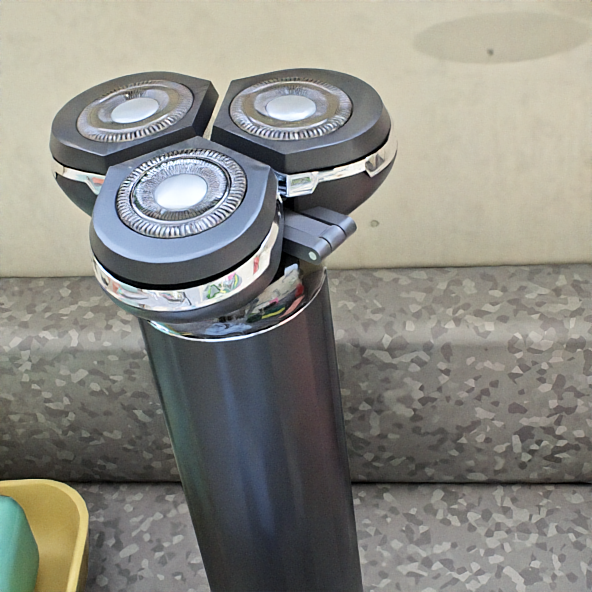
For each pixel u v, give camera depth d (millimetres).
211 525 270
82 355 321
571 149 298
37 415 339
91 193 226
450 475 337
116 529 345
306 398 245
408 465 336
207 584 326
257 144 215
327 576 282
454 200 312
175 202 206
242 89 231
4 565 301
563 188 306
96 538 343
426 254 325
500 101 291
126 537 342
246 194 205
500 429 323
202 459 253
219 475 254
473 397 316
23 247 338
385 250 325
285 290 226
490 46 282
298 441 250
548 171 303
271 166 214
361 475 341
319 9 280
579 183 305
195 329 226
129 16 287
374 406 322
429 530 331
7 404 337
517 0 274
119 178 213
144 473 351
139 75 243
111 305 327
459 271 321
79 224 331
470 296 312
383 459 336
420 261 326
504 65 285
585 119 292
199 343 229
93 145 222
